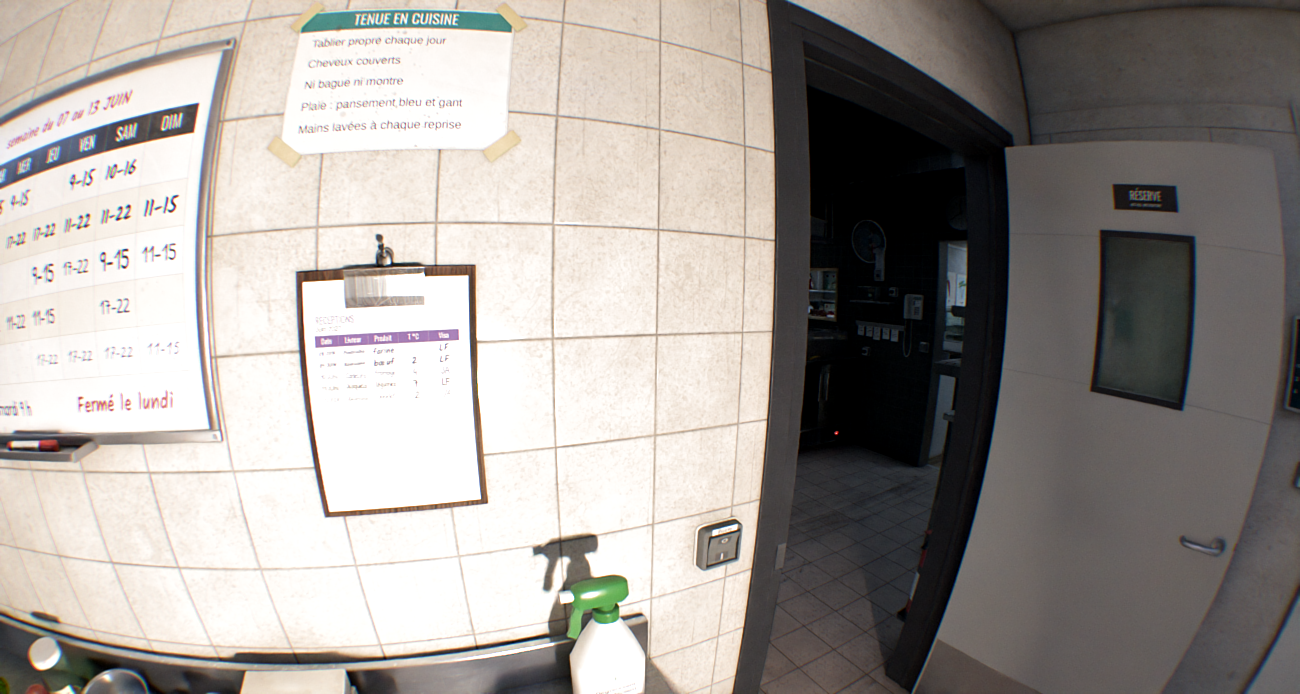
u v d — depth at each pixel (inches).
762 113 28.08
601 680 22.27
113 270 13.52
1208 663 18.87
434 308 21.68
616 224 25.26
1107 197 31.54
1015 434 44.28
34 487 10.87
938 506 55.86
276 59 15.97
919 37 34.47
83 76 9.49
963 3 38.06
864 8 30.98
